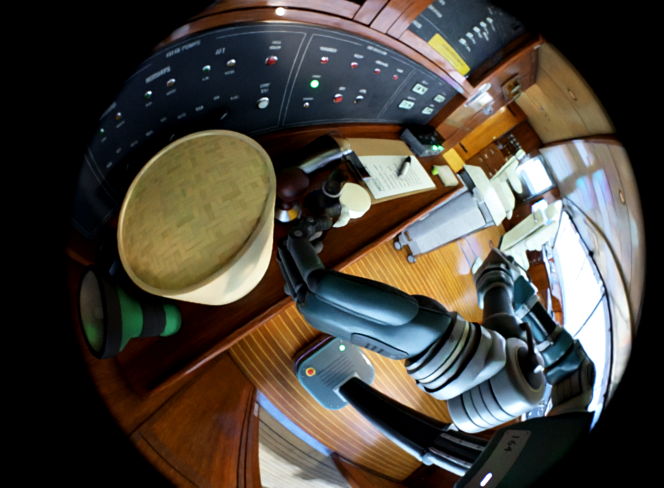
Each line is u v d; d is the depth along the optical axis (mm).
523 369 69
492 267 261
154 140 114
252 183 153
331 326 114
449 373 87
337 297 99
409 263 1625
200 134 131
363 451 913
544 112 777
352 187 375
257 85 181
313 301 109
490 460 90
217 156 140
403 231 1395
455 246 2058
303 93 259
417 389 1293
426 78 337
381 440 1005
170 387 211
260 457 600
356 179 418
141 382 93
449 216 1026
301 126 356
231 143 152
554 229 945
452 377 86
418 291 1583
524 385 60
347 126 436
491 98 749
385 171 470
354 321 106
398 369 1280
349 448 890
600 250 662
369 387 719
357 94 333
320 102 309
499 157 2633
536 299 226
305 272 105
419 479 793
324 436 872
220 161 141
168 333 151
